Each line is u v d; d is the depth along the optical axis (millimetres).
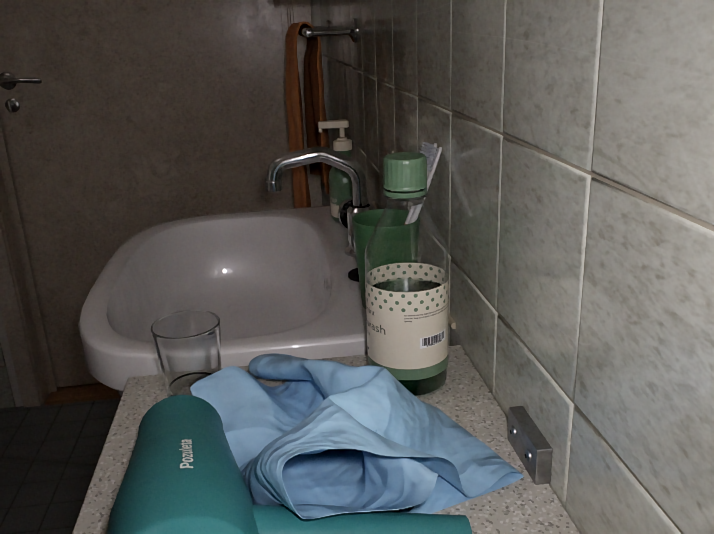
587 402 426
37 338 2290
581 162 408
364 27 1193
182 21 2045
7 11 1976
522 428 515
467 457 529
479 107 593
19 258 2188
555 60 432
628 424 377
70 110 2086
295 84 1393
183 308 1145
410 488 434
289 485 507
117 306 902
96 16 2010
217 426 490
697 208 300
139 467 410
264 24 2077
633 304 361
